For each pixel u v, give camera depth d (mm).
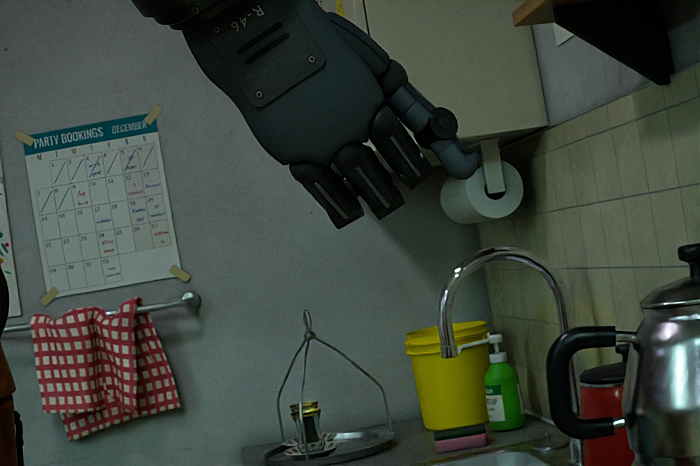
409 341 2186
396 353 2356
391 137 428
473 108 1786
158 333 2293
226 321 2313
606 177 1551
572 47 1629
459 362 2128
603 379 1075
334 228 2352
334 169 484
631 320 1533
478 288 2386
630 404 728
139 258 2294
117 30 2314
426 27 1783
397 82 437
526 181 1957
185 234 2311
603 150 1546
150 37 2322
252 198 2333
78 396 2158
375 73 432
